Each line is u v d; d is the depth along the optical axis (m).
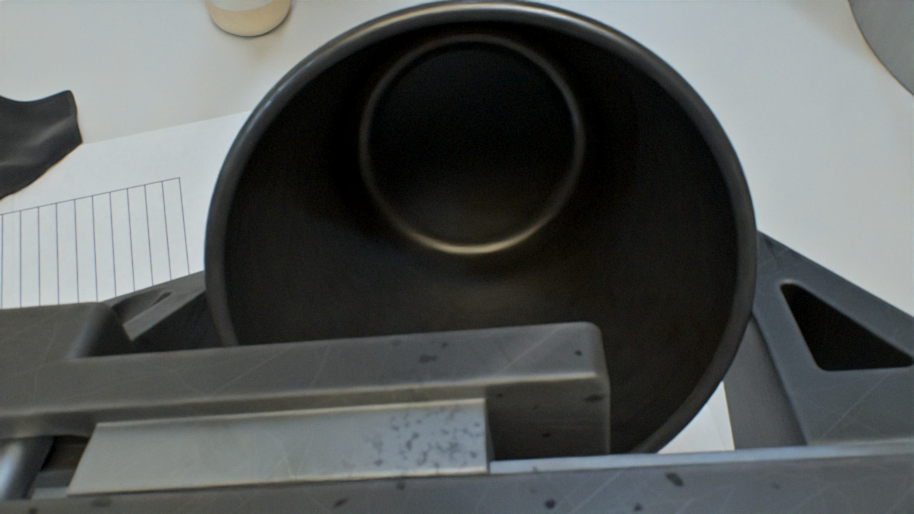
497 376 0.074
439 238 0.203
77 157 0.405
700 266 0.125
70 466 0.086
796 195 0.384
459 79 0.189
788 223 0.378
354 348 0.080
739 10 0.433
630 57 0.099
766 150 0.396
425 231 0.202
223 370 0.080
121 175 0.399
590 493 0.064
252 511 0.067
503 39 0.184
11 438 0.082
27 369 0.084
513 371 0.075
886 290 0.363
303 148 0.148
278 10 0.425
